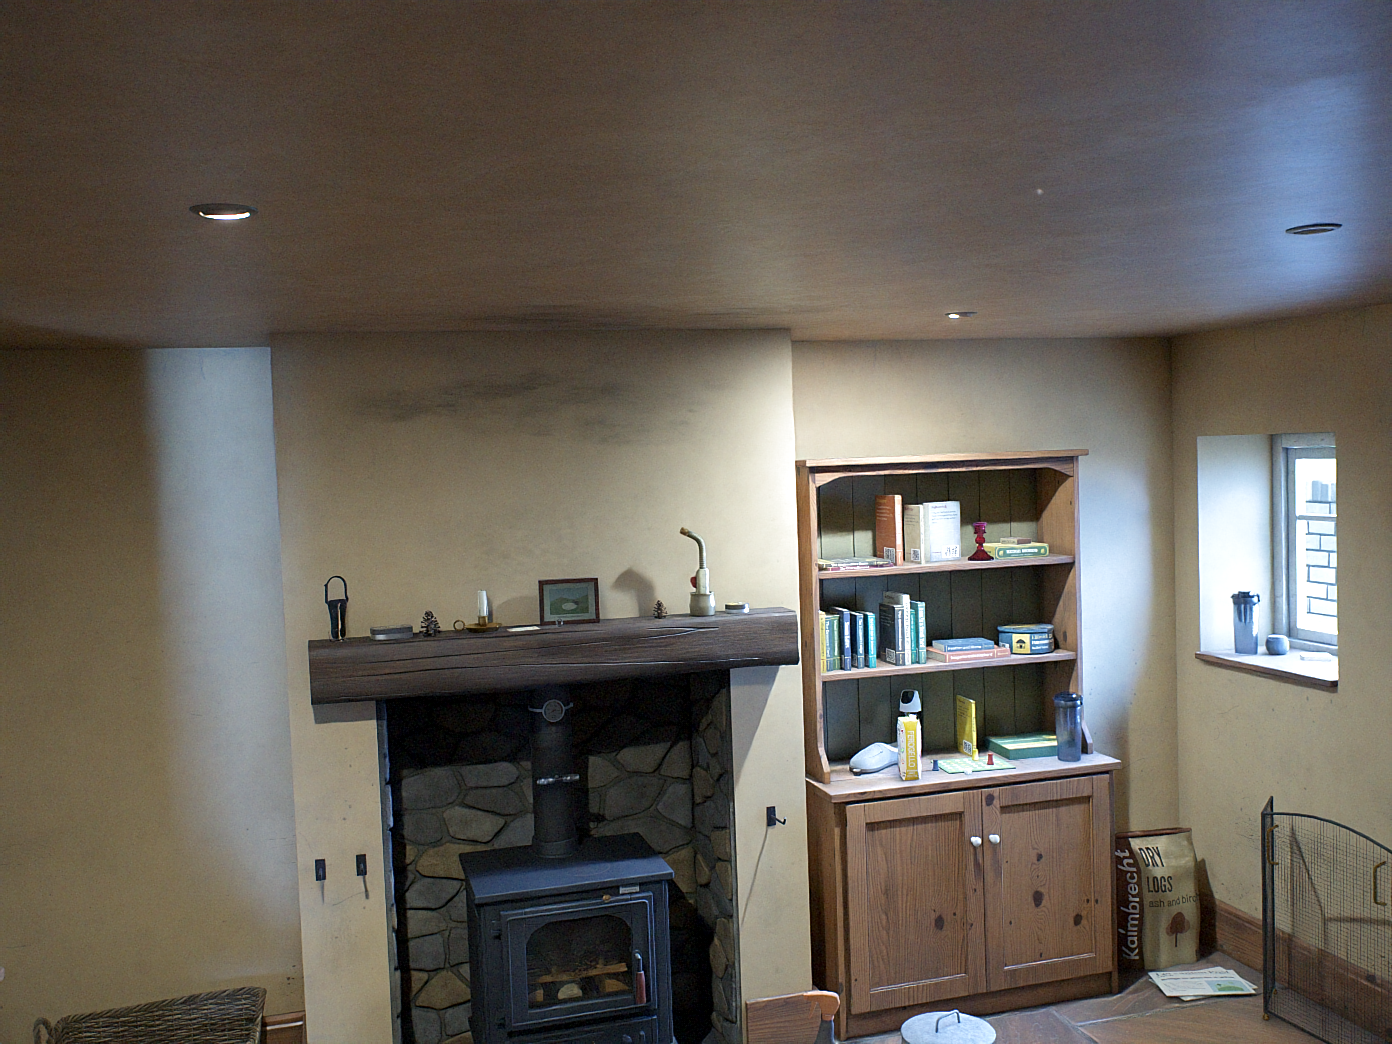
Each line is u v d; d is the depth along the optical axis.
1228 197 2.023
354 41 1.132
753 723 3.932
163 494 3.829
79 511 3.767
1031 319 3.903
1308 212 2.187
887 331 4.129
